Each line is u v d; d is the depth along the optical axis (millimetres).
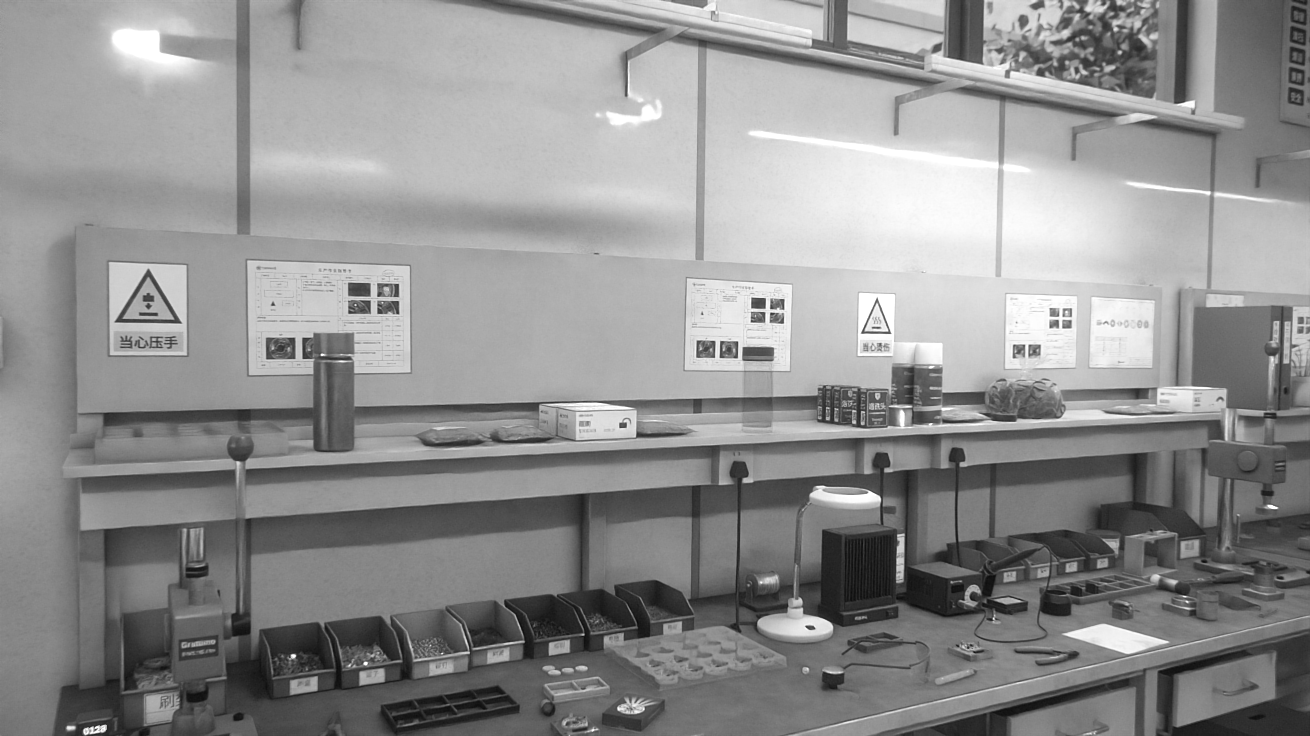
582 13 2102
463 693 1657
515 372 2030
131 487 1550
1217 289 3190
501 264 2006
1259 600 2356
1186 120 2582
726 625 2099
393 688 1703
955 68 2166
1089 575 2586
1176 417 2714
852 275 2452
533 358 2048
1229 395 3031
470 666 1817
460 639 1831
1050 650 1931
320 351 1643
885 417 2228
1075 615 2208
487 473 1834
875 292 2489
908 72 2549
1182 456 3164
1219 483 2677
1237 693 2076
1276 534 3171
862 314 2471
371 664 1715
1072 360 2859
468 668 1793
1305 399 3131
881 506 2244
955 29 2844
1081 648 1972
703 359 2248
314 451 1659
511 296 2019
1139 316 3000
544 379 2062
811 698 1681
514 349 2027
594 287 2109
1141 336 3008
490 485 1838
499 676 1769
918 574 2250
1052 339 2814
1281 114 3410
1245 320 2986
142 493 1557
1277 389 2950
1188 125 3124
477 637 1911
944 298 2606
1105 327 2925
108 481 1534
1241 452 2609
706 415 2261
